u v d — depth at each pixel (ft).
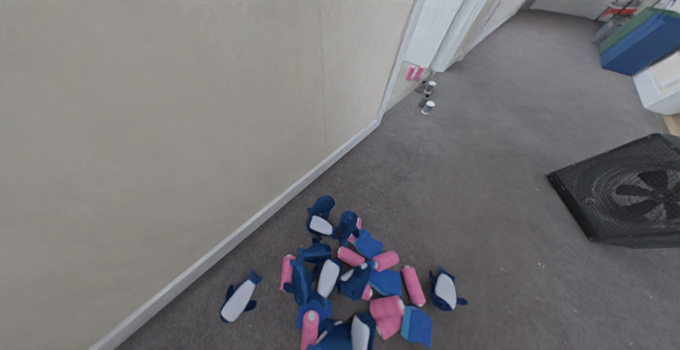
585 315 1.404
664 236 1.336
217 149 0.928
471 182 2.210
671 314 1.393
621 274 1.579
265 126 1.082
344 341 1.176
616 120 3.019
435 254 1.699
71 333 0.944
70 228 0.647
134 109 0.580
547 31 6.260
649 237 1.407
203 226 1.240
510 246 1.741
